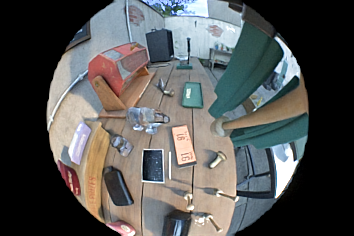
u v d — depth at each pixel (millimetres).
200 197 146
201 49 2225
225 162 203
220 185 160
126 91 459
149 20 733
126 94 436
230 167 189
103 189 128
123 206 106
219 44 1932
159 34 576
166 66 726
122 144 214
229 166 192
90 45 164
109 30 238
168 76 562
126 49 264
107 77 238
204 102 368
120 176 168
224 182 163
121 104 326
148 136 280
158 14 914
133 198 138
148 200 141
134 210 106
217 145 242
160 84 434
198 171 198
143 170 203
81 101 255
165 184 179
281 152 122
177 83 486
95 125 197
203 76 538
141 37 760
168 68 680
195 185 172
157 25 1110
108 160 213
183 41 2055
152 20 821
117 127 310
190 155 217
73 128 190
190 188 168
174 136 258
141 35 739
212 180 175
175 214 89
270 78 1871
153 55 789
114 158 222
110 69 213
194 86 448
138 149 249
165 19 1354
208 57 2427
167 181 185
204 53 2329
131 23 426
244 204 328
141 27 646
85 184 62
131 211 100
